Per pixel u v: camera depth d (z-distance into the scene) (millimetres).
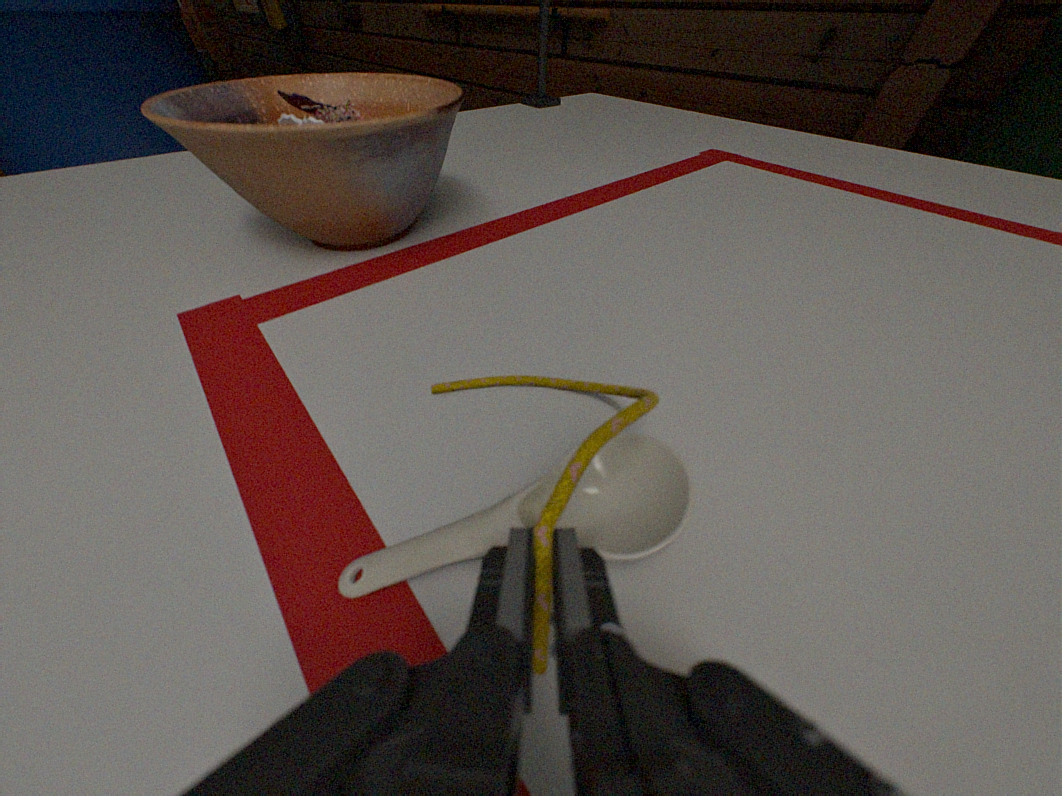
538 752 101
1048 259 302
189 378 199
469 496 153
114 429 175
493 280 272
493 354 215
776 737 50
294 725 53
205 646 117
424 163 256
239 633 119
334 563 134
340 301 251
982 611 126
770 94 1190
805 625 122
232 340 221
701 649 117
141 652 115
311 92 323
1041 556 138
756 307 251
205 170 438
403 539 140
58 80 817
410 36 2329
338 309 244
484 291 261
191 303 247
